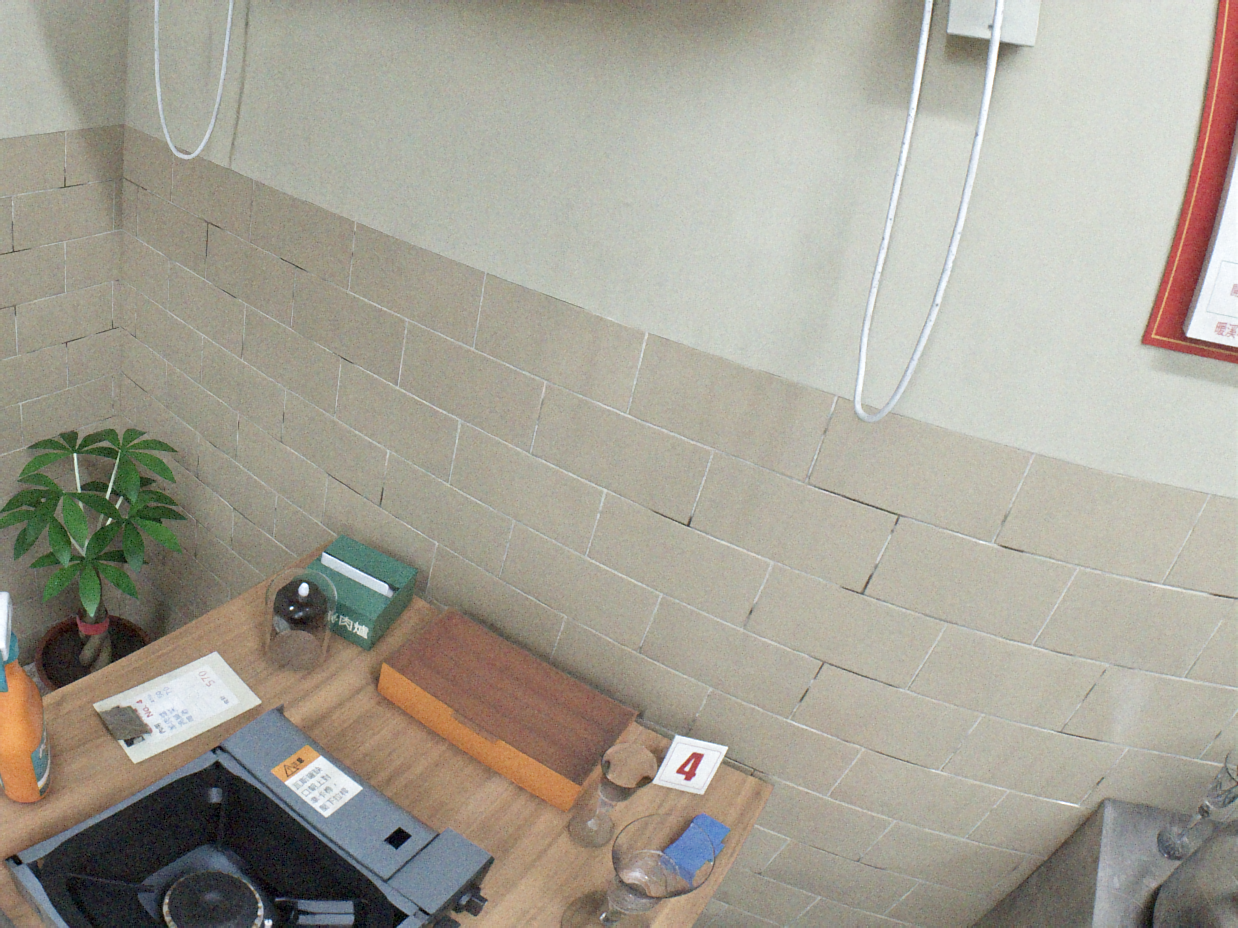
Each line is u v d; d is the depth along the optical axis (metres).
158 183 1.348
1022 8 0.470
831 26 0.619
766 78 0.663
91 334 1.424
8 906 0.426
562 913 0.449
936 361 0.543
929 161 0.557
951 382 0.531
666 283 0.733
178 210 1.310
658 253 0.740
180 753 0.656
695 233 0.712
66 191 1.348
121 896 0.425
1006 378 0.495
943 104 0.549
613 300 0.774
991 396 0.503
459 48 0.906
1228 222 0.347
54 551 1.108
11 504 1.101
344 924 0.415
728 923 0.563
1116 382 0.419
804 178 0.638
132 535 1.126
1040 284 0.481
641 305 0.752
